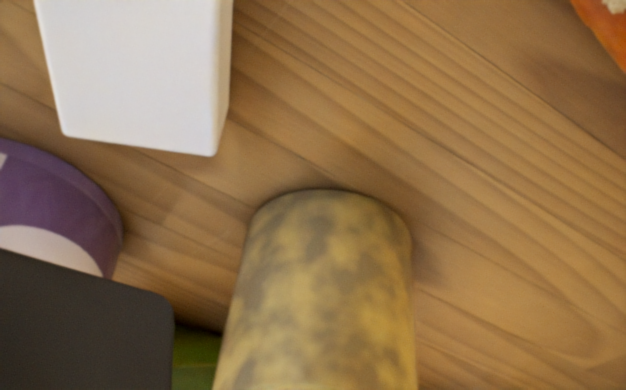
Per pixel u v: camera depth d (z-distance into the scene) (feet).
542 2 0.725
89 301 0.305
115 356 0.300
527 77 0.804
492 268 1.107
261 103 0.874
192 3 0.648
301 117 0.887
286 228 0.942
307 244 0.911
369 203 0.973
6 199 0.903
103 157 0.981
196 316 1.313
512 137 0.881
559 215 0.991
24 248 0.883
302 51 0.805
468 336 1.282
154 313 0.324
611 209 0.971
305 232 0.926
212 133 0.784
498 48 0.776
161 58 0.703
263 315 0.858
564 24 0.743
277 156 0.948
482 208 0.994
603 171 0.913
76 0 0.656
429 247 1.078
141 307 0.321
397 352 0.851
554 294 1.150
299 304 0.849
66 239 0.939
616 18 0.641
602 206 0.968
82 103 0.763
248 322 0.868
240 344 0.852
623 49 0.663
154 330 0.320
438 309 1.217
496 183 0.951
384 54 0.798
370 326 0.844
